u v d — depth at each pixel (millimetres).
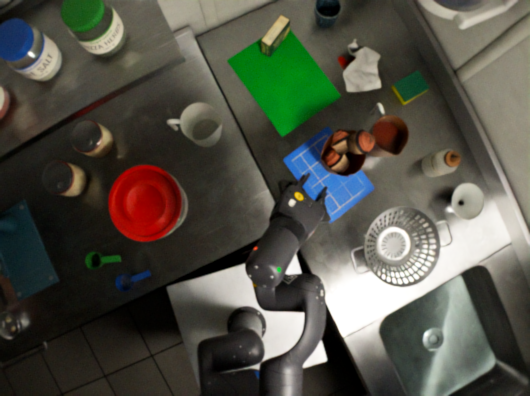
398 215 1248
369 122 1340
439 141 1337
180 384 2185
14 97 788
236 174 1333
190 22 1254
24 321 1311
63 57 792
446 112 1342
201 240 1323
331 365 2190
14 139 784
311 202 946
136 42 793
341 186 1328
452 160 1160
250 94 1344
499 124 1153
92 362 2190
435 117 1341
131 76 790
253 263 789
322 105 1340
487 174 1298
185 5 1146
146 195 1131
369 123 1340
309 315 777
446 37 1202
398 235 1304
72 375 2186
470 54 1129
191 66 1349
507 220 1293
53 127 792
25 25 658
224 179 1332
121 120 1341
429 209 1327
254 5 1337
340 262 1320
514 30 900
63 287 1316
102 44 730
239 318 1271
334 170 1223
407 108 1342
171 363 2191
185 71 1348
